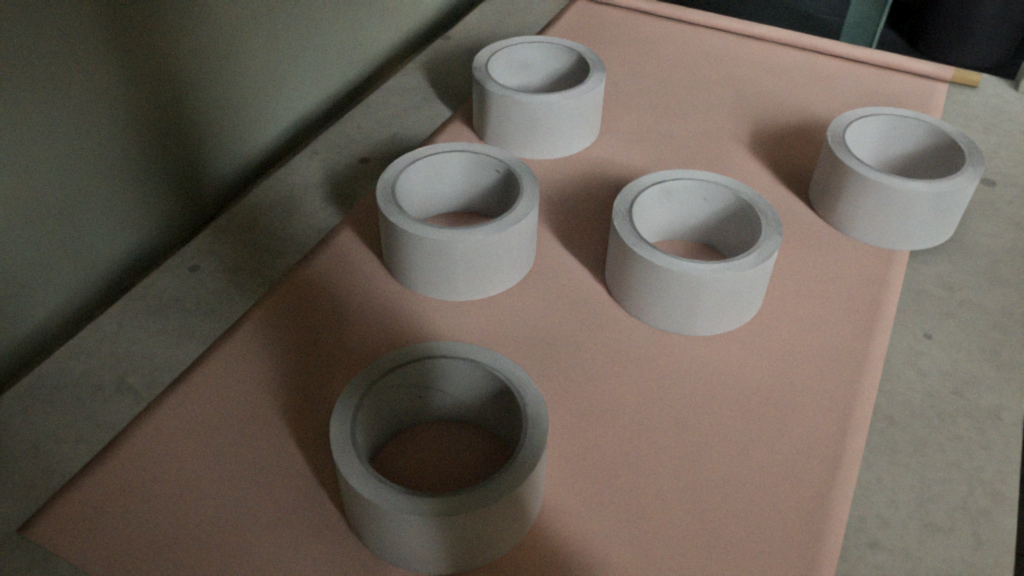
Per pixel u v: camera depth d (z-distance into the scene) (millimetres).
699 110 681
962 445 442
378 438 425
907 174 610
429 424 445
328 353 481
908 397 466
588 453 434
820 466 431
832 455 436
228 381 464
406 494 358
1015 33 1226
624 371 475
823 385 470
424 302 513
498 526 370
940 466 432
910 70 728
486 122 625
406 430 442
